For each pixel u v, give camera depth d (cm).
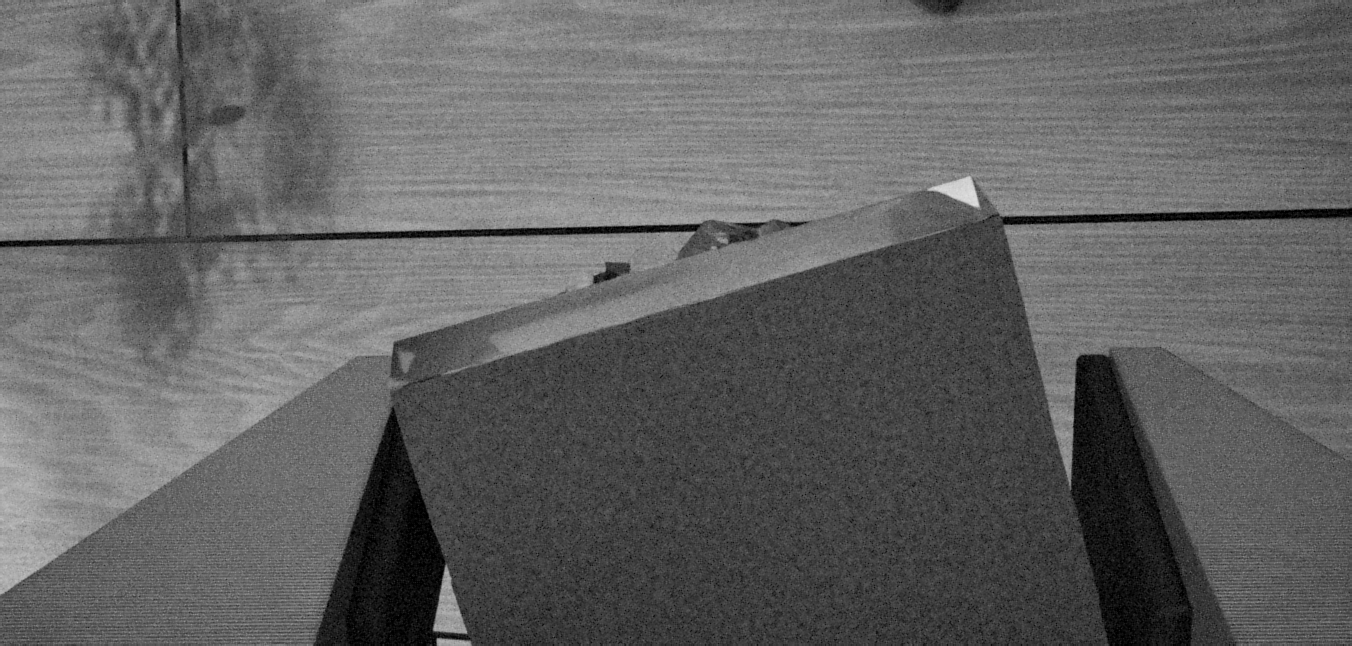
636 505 13.9
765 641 14.1
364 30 129.7
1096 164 109.2
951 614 14.2
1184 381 16.1
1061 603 14.2
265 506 14.5
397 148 129.1
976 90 112.0
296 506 14.5
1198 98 106.7
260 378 134.7
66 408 142.4
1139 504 14.8
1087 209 109.6
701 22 119.2
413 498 15.2
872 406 13.8
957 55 112.4
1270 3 104.8
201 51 135.6
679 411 13.8
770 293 13.6
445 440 13.7
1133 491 15.0
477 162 126.5
